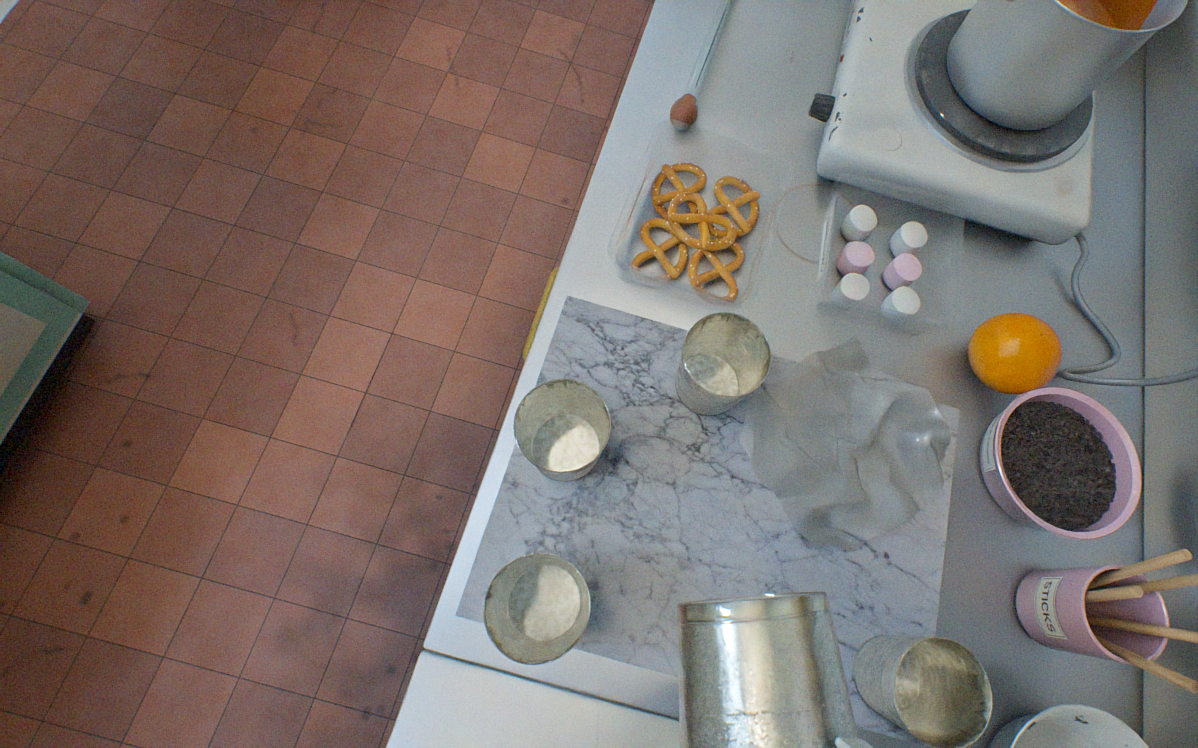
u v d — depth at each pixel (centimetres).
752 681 22.1
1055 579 52.7
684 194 63.3
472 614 51.3
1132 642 50.7
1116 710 54.7
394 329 150.6
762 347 53.0
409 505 138.6
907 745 52.0
